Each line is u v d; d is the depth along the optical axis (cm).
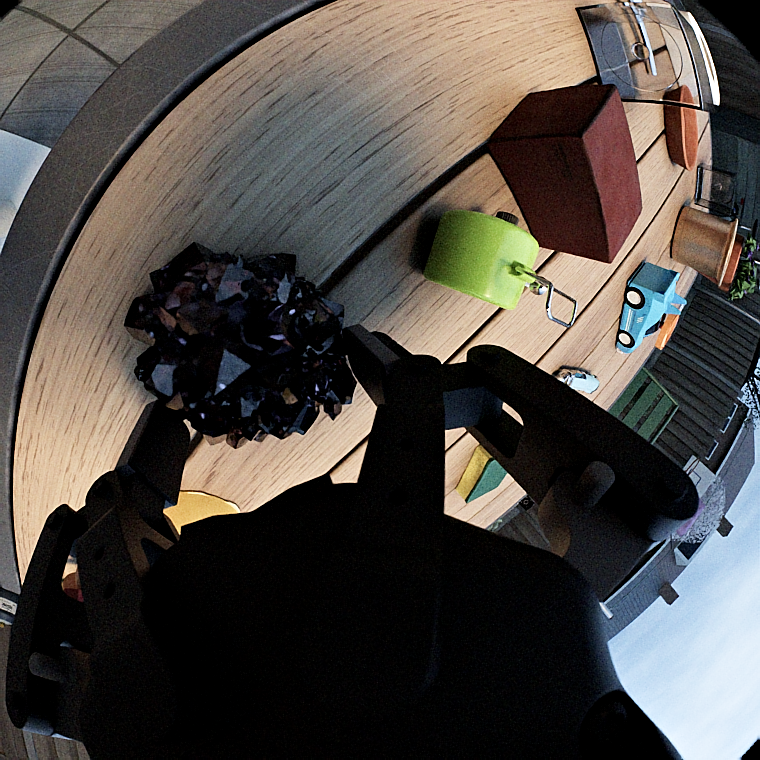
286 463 16.0
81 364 7.8
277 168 7.2
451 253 8.9
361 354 8.3
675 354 279.6
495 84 6.9
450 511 34.8
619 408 74.2
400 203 9.6
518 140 7.3
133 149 5.1
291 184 7.8
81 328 7.2
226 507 15.6
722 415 197.0
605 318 23.0
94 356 8.0
